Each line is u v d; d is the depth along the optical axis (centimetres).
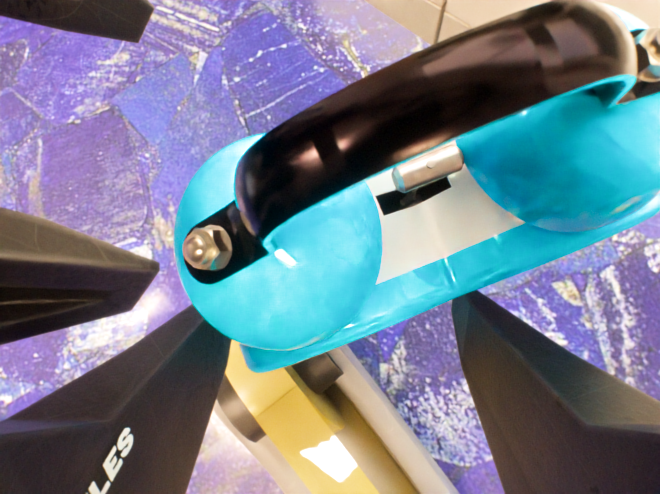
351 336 10.1
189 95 27.8
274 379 17.4
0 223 5.2
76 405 7.6
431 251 10.7
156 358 8.9
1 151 28.3
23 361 25.9
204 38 28.4
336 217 8.2
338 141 5.4
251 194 6.1
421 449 20.6
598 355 23.3
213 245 7.8
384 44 27.2
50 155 27.9
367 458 21.3
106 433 7.1
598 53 5.4
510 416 9.3
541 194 8.2
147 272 6.4
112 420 7.3
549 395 7.8
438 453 23.2
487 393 10.3
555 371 8.3
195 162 27.0
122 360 8.8
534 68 5.2
